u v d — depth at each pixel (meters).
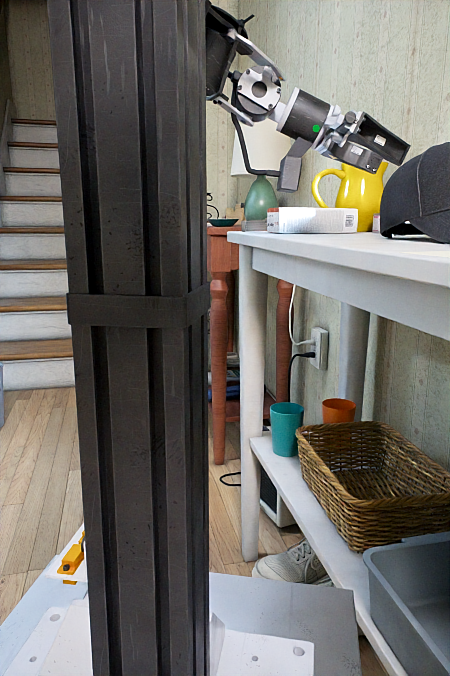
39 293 2.895
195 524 0.304
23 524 1.417
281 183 0.663
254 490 1.222
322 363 1.530
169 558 0.287
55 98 0.241
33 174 3.426
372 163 0.724
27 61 3.941
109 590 0.308
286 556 1.177
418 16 1.024
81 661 0.313
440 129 0.970
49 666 0.318
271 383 2.103
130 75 0.233
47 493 1.573
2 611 1.111
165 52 0.228
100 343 0.275
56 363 2.507
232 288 2.478
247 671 0.406
